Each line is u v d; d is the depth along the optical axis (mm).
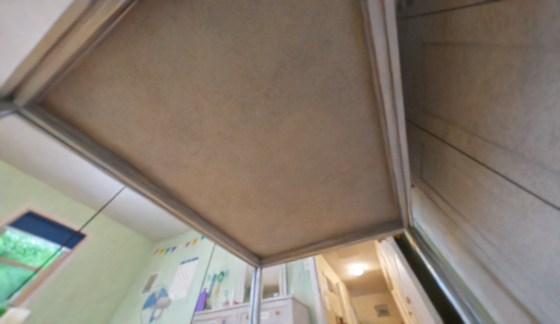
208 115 485
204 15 355
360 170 626
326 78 435
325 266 4591
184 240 3591
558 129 286
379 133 535
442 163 611
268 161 590
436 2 397
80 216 3039
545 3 246
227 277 2479
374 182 666
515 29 287
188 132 516
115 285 3113
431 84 511
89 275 2873
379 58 372
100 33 355
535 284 449
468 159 489
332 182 660
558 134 289
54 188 2877
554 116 285
